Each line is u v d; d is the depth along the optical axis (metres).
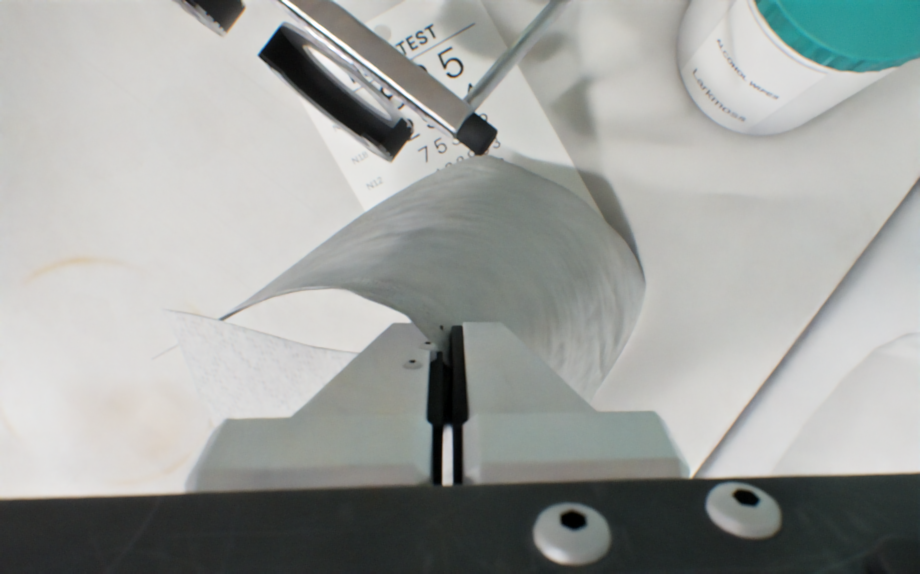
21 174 0.310
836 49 0.222
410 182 0.315
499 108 0.316
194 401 0.315
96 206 0.311
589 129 0.319
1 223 0.310
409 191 0.260
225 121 0.313
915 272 0.347
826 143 0.324
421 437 0.069
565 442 0.069
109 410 0.314
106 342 0.313
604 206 0.320
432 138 0.315
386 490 0.055
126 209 0.312
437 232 0.177
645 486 0.057
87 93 0.310
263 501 0.053
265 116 0.313
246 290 0.315
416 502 0.054
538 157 0.317
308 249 0.316
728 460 0.346
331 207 0.316
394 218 0.216
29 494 0.313
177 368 0.314
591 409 0.083
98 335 0.313
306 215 0.315
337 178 0.315
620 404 0.323
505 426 0.071
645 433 0.071
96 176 0.311
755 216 0.323
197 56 0.312
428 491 0.055
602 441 0.069
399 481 0.064
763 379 0.326
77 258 0.312
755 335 0.324
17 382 0.312
